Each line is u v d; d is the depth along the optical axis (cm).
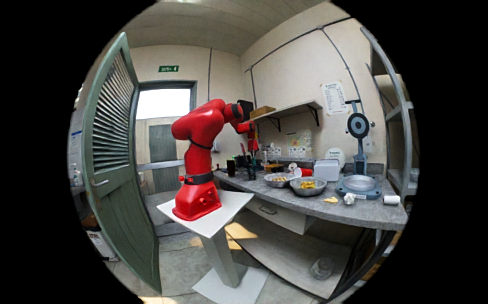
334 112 69.5
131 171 77.4
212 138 41.9
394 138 24.9
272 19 67.6
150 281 22.0
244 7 47.9
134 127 91.9
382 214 11.0
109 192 32.1
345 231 58.5
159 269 47.9
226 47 132.7
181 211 33.9
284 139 119.1
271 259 66.0
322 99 76.1
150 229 83.4
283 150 121.9
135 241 41.2
